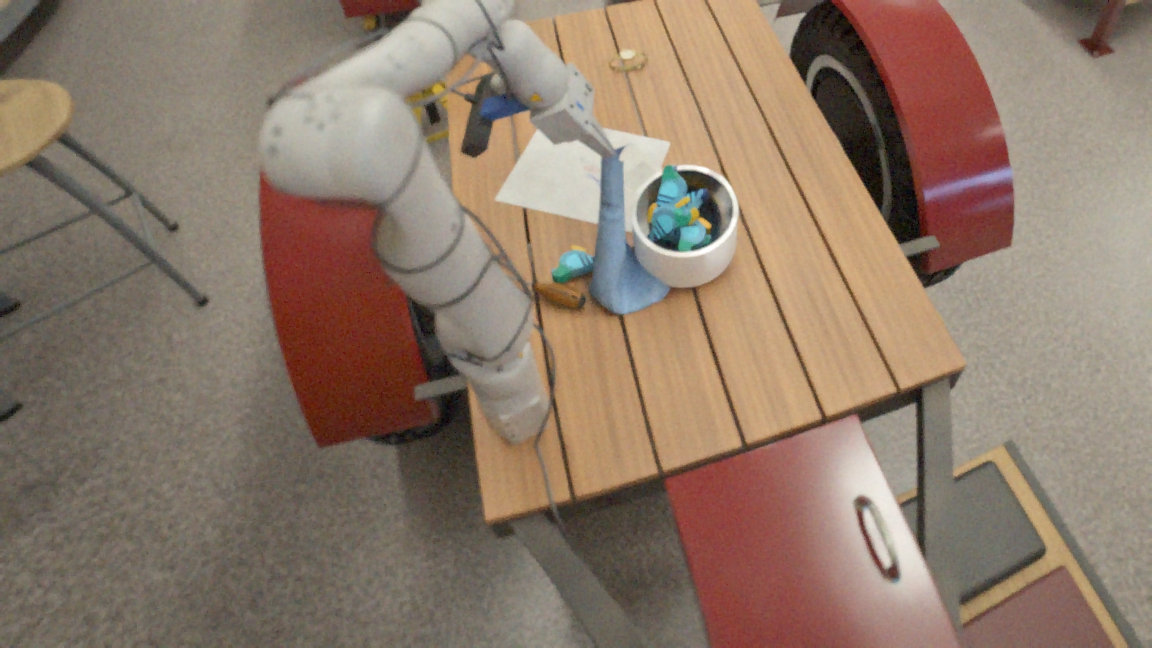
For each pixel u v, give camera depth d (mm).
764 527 863
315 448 1503
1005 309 1827
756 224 1371
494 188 1420
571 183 1431
